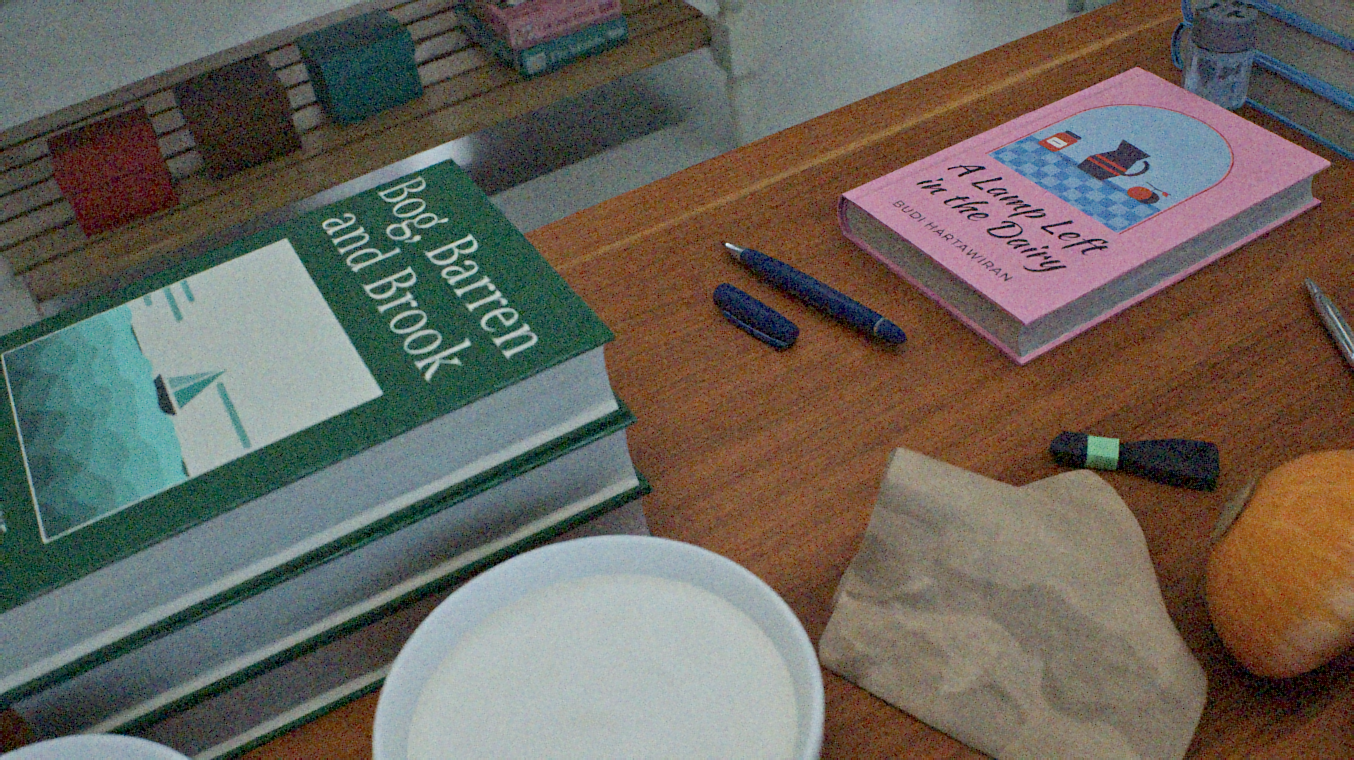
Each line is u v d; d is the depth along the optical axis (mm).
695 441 570
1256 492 430
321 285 487
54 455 429
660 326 633
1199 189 628
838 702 460
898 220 633
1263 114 724
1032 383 574
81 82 2720
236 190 1844
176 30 2867
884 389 582
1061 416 557
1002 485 461
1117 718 424
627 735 392
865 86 2308
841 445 558
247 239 519
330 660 475
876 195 651
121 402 447
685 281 658
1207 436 538
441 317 463
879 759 441
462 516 465
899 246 635
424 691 413
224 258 510
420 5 2264
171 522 399
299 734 473
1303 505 404
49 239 1806
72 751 397
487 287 474
